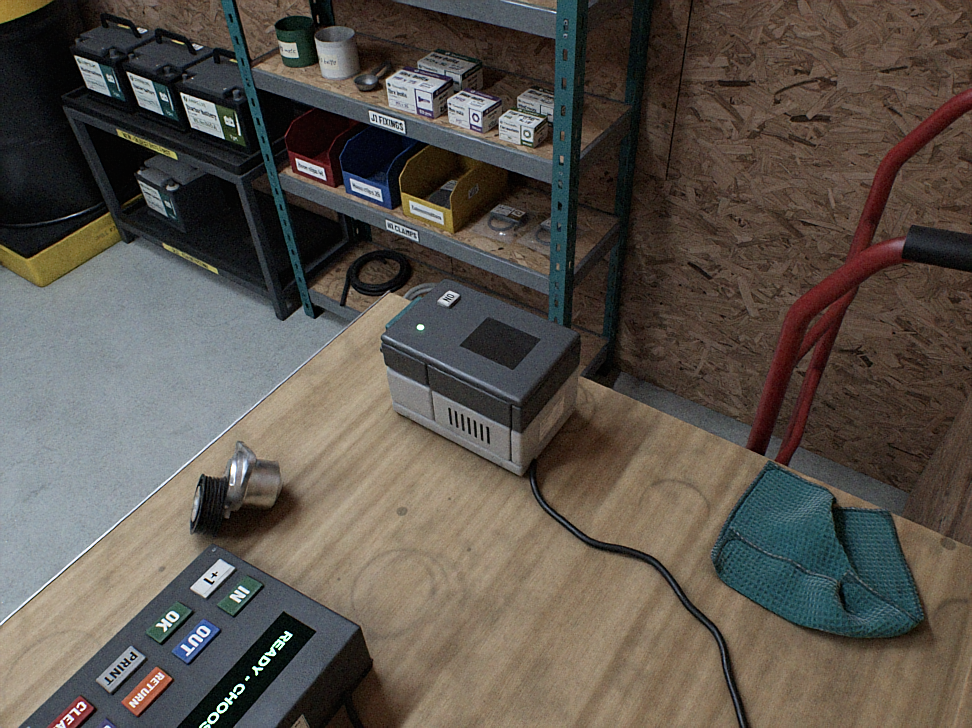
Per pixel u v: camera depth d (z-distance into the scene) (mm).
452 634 700
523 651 686
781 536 750
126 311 2440
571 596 721
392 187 1854
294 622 644
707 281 1812
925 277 1506
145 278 2554
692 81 1535
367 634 703
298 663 612
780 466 811
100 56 2191
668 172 1693
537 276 1694
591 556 749
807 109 1439
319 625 636
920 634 683
